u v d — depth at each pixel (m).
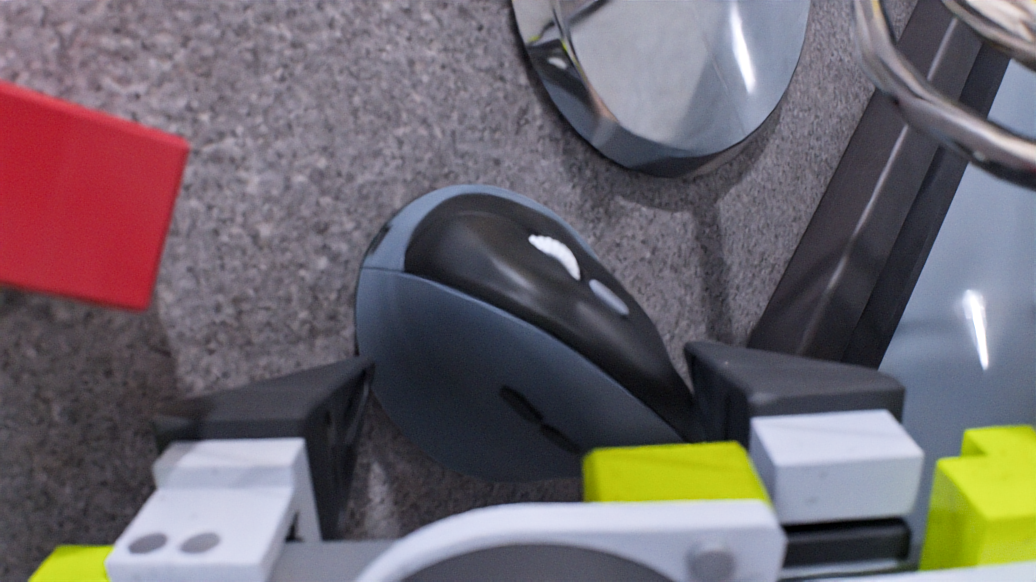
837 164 0.321
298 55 0.186
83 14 0.157
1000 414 0.272
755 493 0.100
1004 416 0.270
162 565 0.106
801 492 0.118
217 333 0.182
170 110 0.170
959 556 0.108
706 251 0.279
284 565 0.112
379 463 0.212
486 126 0.219
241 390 0.150
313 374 0.166
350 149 0.196
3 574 0.159
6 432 0.157
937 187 0.336
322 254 0.196
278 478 0.124
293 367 0.195
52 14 0.153
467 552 0.094
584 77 0.224
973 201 0.328
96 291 0.099
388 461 0.214
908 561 0.121
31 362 0.159
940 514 0.114
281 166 0.187
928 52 0.319
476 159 0.219
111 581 0.107
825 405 0.130
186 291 0.177
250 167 0.182
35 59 0.153
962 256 0.317
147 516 0.117
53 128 0.094
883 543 0.121
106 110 0.162
